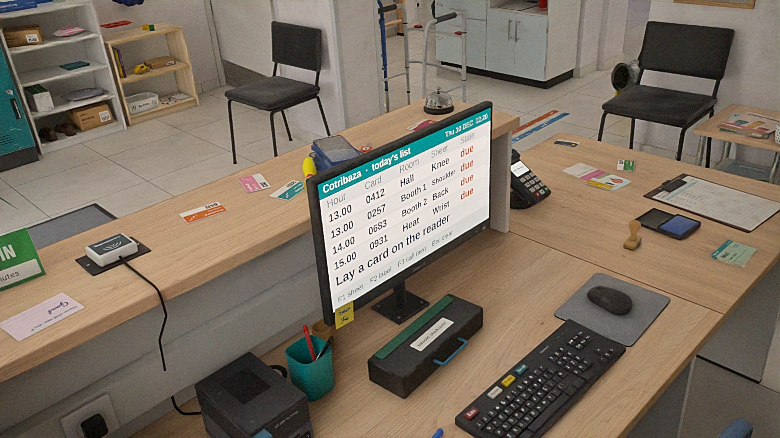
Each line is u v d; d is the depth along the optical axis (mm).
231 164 4323
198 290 1314
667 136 3910
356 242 1326
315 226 1240
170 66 5226
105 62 4778
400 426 1282
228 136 4776
